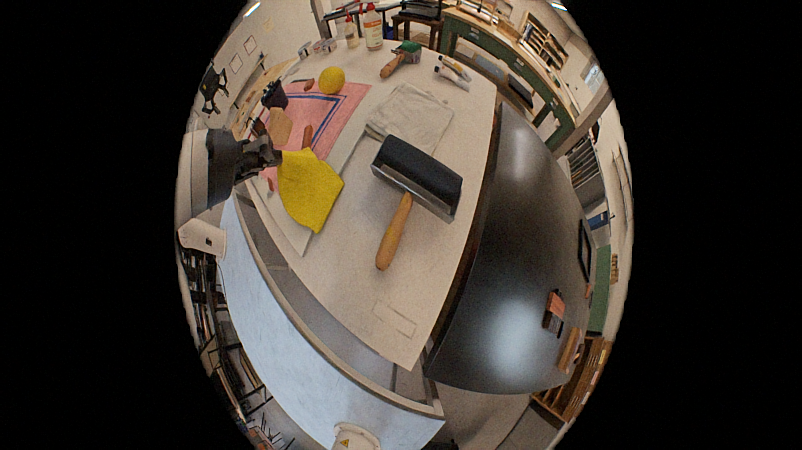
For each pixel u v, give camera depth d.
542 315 0.217
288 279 1.079
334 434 0.136
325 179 0.265
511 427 0.588
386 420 0.167
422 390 0.903
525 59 0.540
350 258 0.253
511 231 0.261
